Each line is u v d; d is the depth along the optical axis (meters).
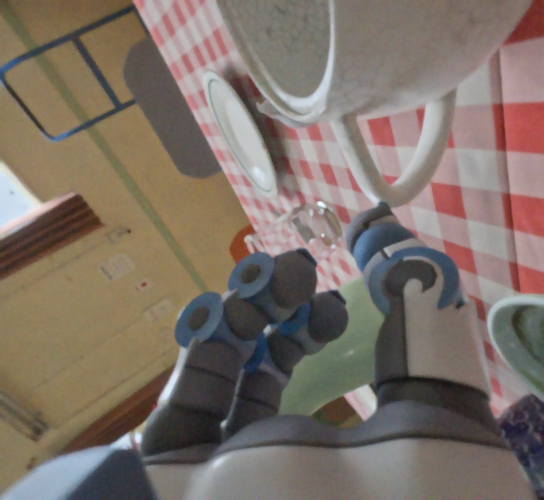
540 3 0.135
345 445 0.085
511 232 0.201
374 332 0.283
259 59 0.167
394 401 0.093
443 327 0.098
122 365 2.776
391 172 0.259
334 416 1.702
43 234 2.226
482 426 0.080
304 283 0.125
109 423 2.725
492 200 0.199
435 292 0.103
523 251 0.202
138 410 2.836
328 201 0.381
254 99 0.400
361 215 0.140
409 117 0.216
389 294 0.111
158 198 2.470
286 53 0.185
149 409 2.852
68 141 2.173
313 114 0.138
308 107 0.145
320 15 0.194
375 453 0.079
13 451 2.668
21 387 2.539
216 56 0.427
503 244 0.210
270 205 0.583
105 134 2.232
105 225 2.397
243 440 0.092
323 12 0.193
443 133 0.151
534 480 0.223
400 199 0.150
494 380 0.306
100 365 2.707
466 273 0.253
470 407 0.087
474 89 0.173
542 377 0.226
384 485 0.074
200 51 0.462
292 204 0.489
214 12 0.367
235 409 0.136
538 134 0.160
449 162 0.209
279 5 0.185
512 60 0.152
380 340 0.106
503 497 0.071
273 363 0.148
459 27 0.107
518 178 0.179
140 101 0.989
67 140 2.169
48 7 1.963
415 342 0.097
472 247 0.233
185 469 0.099
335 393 0.292
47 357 2.538
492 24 0.110
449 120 0.150
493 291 0.241
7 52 1.956
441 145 0.151
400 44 0.107
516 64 0.152
